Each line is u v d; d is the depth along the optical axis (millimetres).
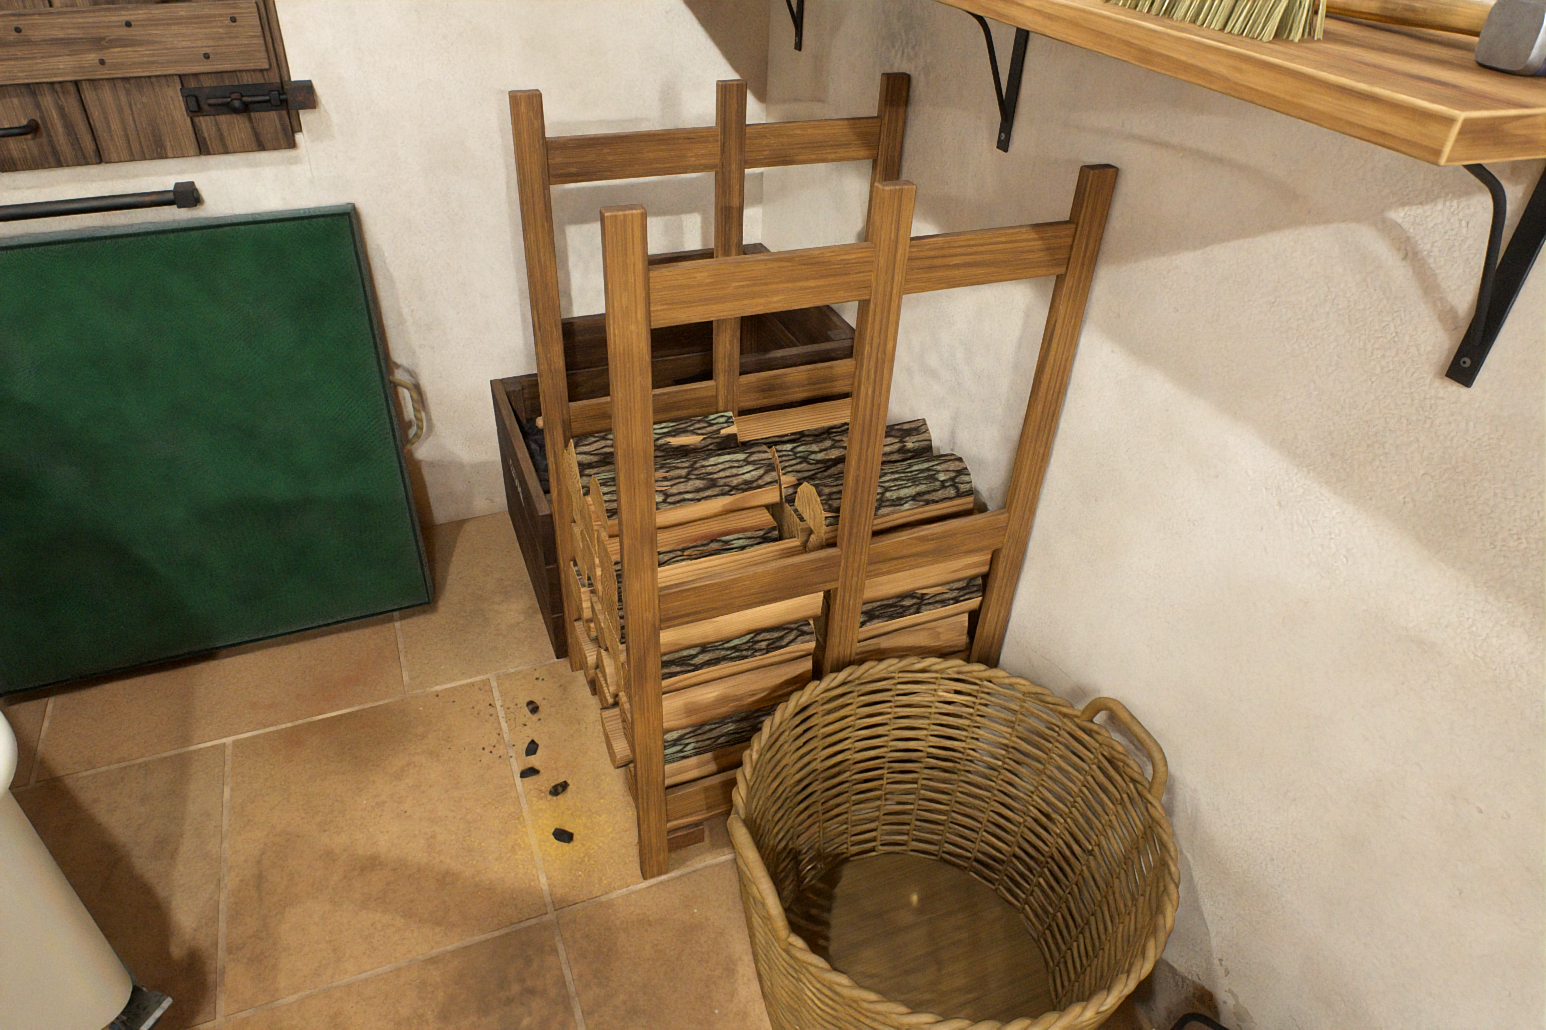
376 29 1565
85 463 1557
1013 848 1392
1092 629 1256
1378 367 814
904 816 1451
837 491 1308
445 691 1741
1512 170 684
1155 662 1154
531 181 1265
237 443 1636
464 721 1686
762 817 1233
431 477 2068
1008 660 1462
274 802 1529
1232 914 1109
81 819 1483
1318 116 504
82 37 1381
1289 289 882
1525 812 765
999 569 1356
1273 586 966
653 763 1300
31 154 1451
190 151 1535
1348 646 896
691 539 1313
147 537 1630
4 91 1394
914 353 1546
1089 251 1092
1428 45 597
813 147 1395
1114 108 1040
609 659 1560
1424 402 782
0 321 1448
